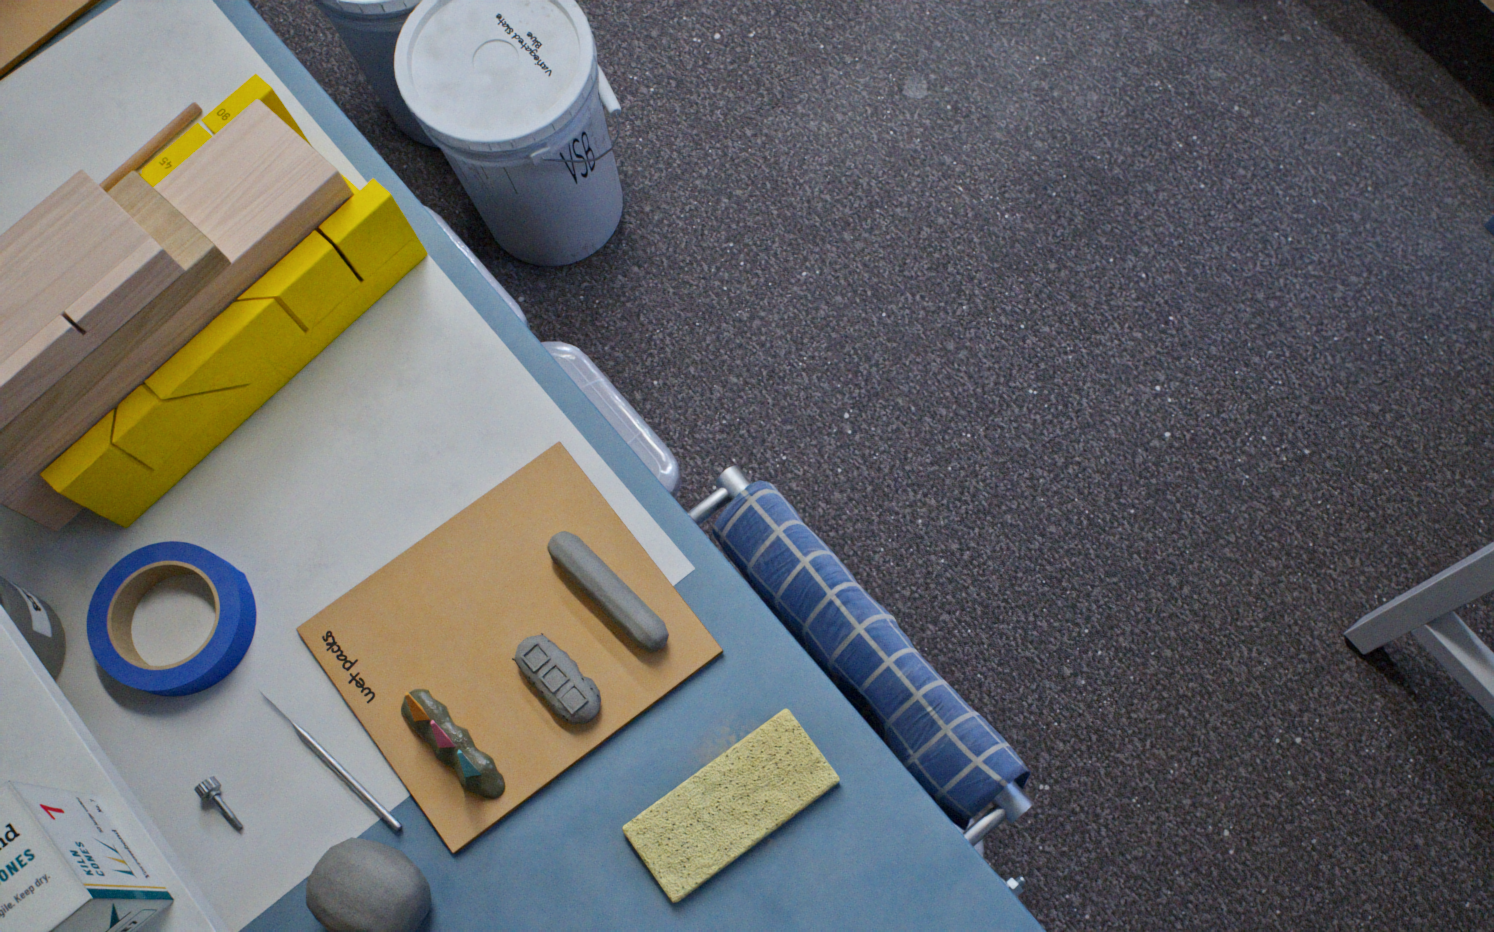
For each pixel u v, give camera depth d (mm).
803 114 2123
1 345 769
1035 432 1982
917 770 940
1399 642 1892
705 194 2091
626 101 2136
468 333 943
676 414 2001
